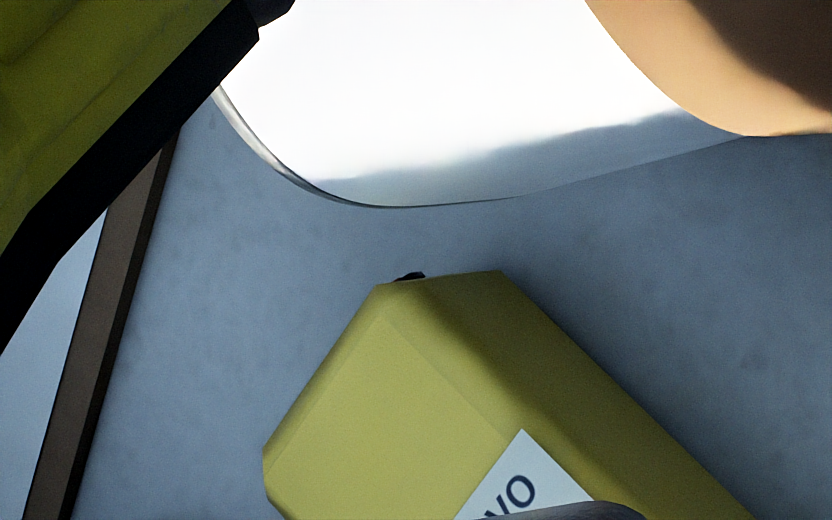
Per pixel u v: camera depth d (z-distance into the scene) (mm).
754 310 300
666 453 297
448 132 225
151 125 99
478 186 245
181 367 349
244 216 340
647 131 228
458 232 321
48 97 91
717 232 301
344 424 298
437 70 217
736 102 197
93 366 354
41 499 362
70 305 354
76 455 358
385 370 294
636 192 307
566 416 289
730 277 301
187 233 346
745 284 300
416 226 325
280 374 340
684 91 195
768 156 296
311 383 305
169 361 350
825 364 295
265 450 310
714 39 188
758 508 302
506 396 288
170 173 346
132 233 347
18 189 89
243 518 346
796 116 203
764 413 300
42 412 359
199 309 346
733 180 299
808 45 187
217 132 341
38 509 362
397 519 295
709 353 303
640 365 309
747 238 299
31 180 90
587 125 223
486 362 290
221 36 105
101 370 354
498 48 213
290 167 233
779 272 297
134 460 355
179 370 349
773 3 183
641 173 306
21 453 362
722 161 300
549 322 308
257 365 342
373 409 295
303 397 305
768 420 300
